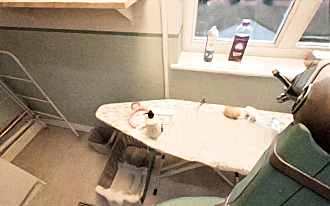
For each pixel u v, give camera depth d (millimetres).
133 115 897
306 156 173
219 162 679
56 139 1845
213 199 483
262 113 862
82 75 1213
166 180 1461
